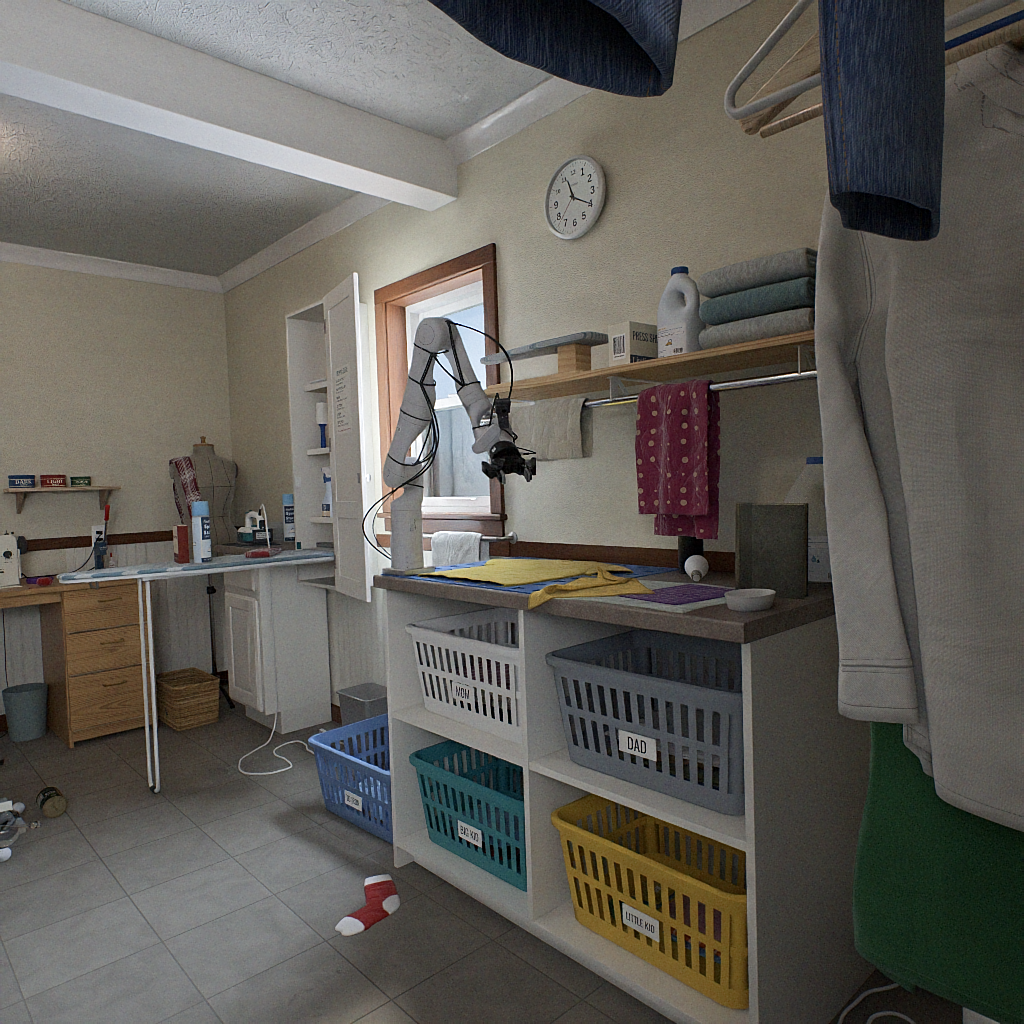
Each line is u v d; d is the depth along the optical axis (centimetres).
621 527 227.5
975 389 68.1
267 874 223.1
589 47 25.7
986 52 66.5
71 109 204.5
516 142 252.9
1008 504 67.1
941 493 70.1
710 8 194.0
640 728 158.5
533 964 177.3
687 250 205.1
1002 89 64.8
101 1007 167.4
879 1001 161.1
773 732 138.3
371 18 200.6
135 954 186.4
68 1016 164.9
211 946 188.6
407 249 303.1
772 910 138.4
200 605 435.8
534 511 255.6
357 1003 165.9
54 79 189.6
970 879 77.8
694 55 200.4
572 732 188.6
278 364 395.3
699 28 197.9
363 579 284.8
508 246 258.5
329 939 189.9
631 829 198.5
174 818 263.8
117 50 198.4
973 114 67.5
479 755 241.4
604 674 162.1
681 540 198.6
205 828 255.1
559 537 247.3
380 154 254.2
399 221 306.2
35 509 379.4
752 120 65.4
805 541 154.9
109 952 187.5
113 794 286.9
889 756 83.2
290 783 291.8
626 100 217.9
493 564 230.9
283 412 393.8
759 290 164.5
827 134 36.2
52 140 263.0
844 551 77.3
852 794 162.2
